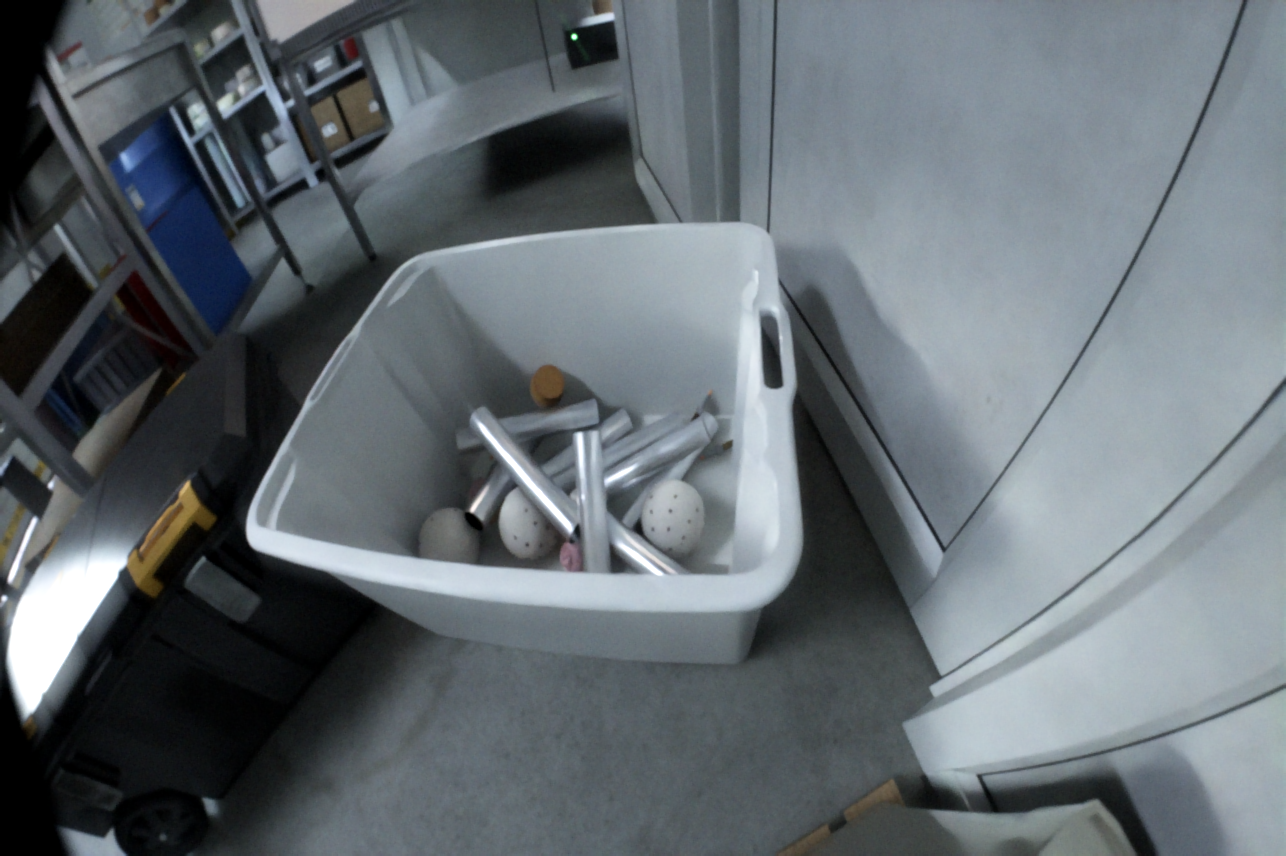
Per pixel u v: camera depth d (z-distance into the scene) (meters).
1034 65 0.223
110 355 0.574
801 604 0.574
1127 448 0.214
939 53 0.300
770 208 0.745
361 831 0.385
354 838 0.378
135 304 0.559
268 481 0.328
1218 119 0.117
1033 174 0.255
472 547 0.574
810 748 0.470
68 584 0.183
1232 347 0.137
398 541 0.530
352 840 0.376
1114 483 0.227
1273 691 0.097
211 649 0.314
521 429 0.649
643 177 1.239
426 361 0.592
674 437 0.637
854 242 0.515
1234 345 0.136
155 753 0.238
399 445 0.530
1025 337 0.302
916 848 0.233
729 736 0.483
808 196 0.599
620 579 0.275
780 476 0.317
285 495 0.334
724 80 0.671
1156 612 0.151
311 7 0.891
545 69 1.764
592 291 0.602
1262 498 0.096
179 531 0.262
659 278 0.586
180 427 0.326
